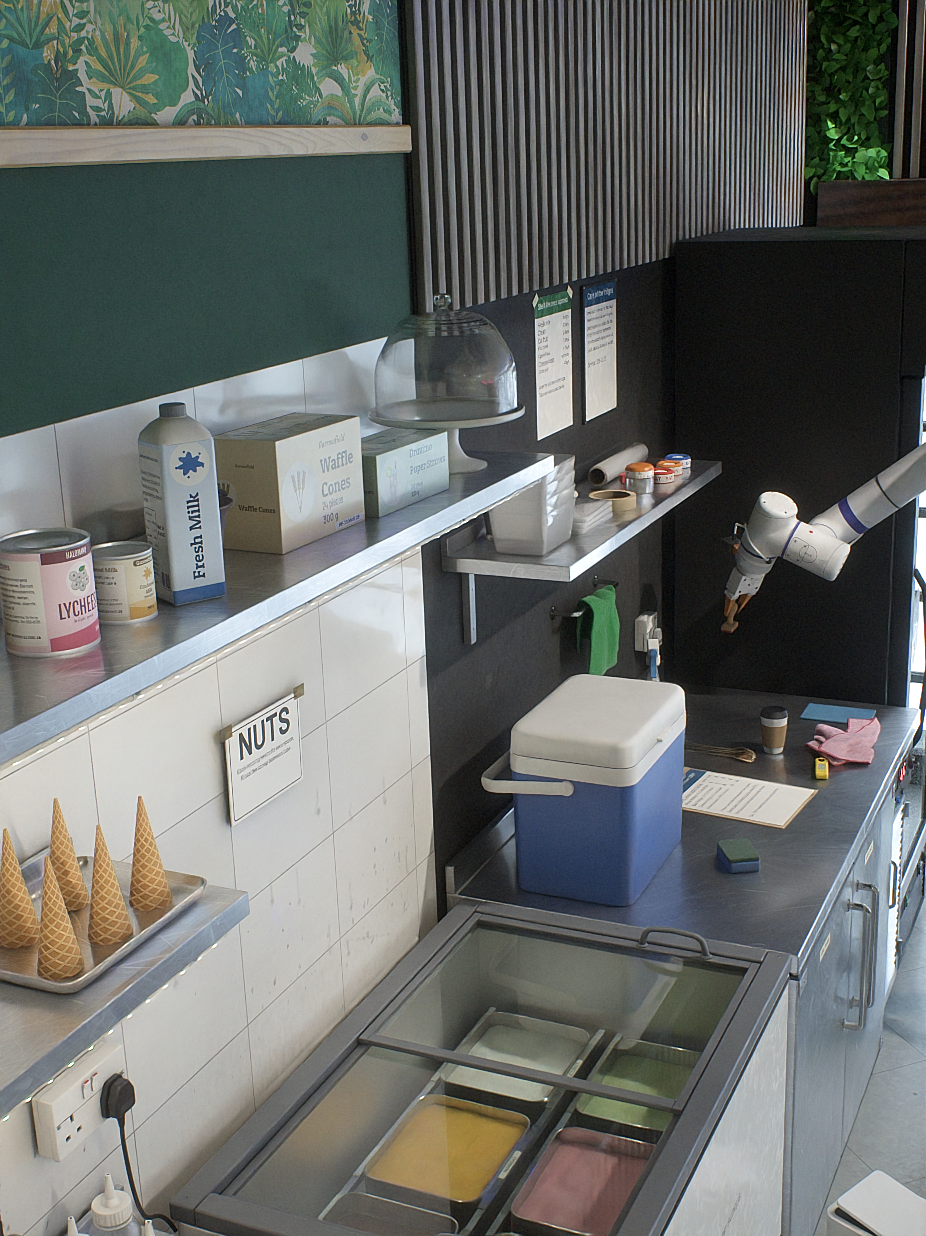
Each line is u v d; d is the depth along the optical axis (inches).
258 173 88.79
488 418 96.16
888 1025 165.58
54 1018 63.14
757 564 151.64
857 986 135.25
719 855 124.86
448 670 118.82
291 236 92.64
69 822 78.41
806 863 123.77
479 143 114.56
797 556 148.82
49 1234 79.86
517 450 127.34
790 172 199.75
